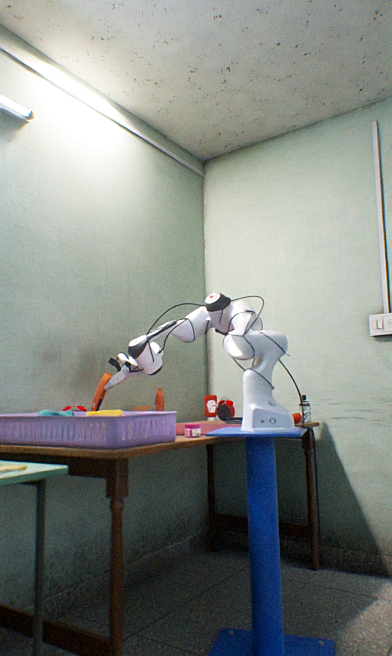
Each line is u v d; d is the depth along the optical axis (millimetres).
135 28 2367
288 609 2319
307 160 3209
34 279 2347
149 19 2314
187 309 3352
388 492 2758
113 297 2772
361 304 2931
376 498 2790
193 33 2404
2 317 2191
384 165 2931
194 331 2268
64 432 1742
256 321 2072
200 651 1960
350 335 2950
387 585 2590
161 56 2558
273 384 3198
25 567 2179
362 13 2318
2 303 2198
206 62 2610
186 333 2261
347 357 2948
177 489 3091
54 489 2337
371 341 2879
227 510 3304
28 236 2343
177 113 3065
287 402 3132
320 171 3152
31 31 2380
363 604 2364
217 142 3420
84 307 2588
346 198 3041
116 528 1585
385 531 2749
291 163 3271
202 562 2988
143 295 2987
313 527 2839
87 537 2474
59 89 2590
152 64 2617
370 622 2184
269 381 1946
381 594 2477
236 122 3181
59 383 2412
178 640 2050
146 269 3031
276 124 3213
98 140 2792
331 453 2950
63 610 2312
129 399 2804
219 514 3191
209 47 2501
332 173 3107
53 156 2514
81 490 2468
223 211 3535
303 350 3105
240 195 3468
